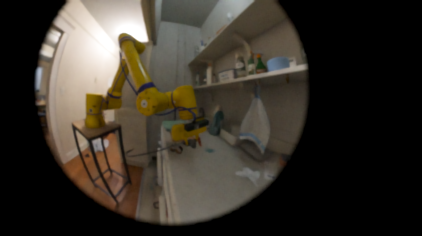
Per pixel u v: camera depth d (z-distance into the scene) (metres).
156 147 1.189
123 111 0.987
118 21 1.189
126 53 0.407
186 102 0.385
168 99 0.396
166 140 0.555
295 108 0.156
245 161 0.246
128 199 0.356
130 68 0.380
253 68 0.319
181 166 0.300
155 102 0.287
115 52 2.148
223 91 0.874
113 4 0.769
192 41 1.399
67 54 0.621
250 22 0.314
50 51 0.944
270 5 0.130
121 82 0.656
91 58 1.208
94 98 0.490
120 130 0.633
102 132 0.439
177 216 0.068
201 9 0.978
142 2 0.471
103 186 0.393
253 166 0.192
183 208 0.094
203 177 0.221
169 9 1.046
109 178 0.550
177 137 0.343
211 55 0.923
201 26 1.394
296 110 0.148
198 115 1.241
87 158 0.691
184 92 0.399
